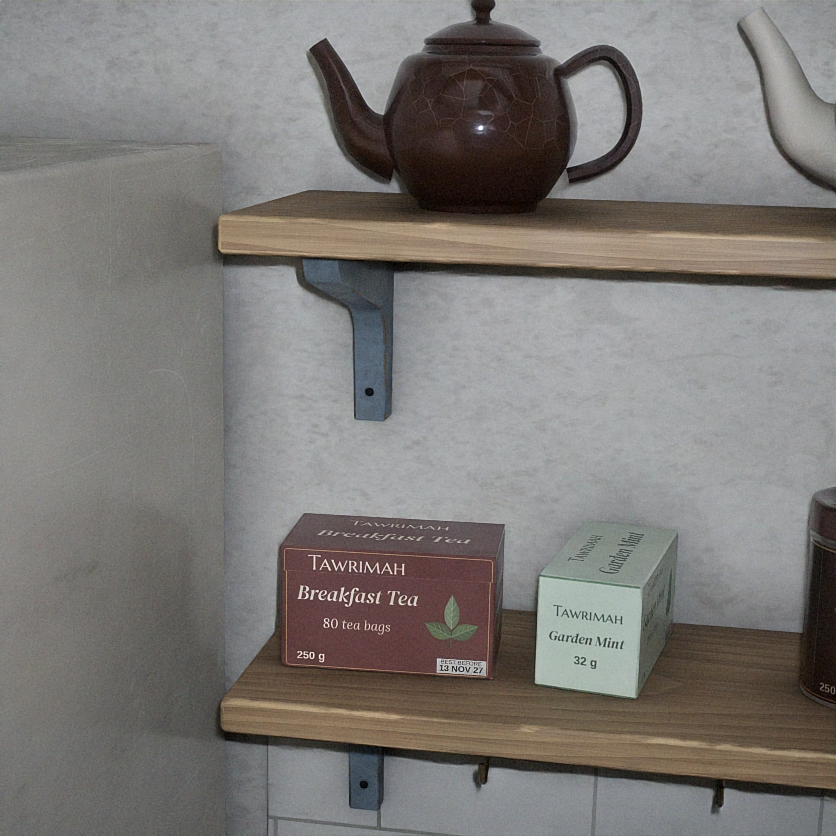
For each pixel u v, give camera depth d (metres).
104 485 0.873
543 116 0.889
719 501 1.063
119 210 0.871
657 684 0.970
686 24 1.005
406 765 1.135
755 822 1.096
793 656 1.022
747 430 1.050
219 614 1.104
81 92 1.085
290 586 0.975
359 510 1.111
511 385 1.073
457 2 1.027
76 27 1.076
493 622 0.964
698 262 0.833
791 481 1.052
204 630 1.072
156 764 0.988
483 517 1.095
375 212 0.907
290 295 1.088
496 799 1.128
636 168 1.029
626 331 1.051
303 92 1.058
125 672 0.923
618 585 0.934
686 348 1.046
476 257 0.854
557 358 1.063
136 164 0.893
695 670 0.995
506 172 0.892
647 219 0.899
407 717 0.917
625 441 1.067
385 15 1.037
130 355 0.901
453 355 1.076
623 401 1.061
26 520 0.772
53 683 0.817
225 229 0.876
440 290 1.068
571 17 1.017
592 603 0.941
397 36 1.039
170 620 0.999
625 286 1.045
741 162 1.016
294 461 1.112
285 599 0.977
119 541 0.901
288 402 1.104
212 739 1.105
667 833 1.110
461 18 1.029
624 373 1.057
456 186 0.899
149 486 0.945
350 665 0.981
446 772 1.130
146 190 0.911
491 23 0.908
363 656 0.978
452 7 1.029
